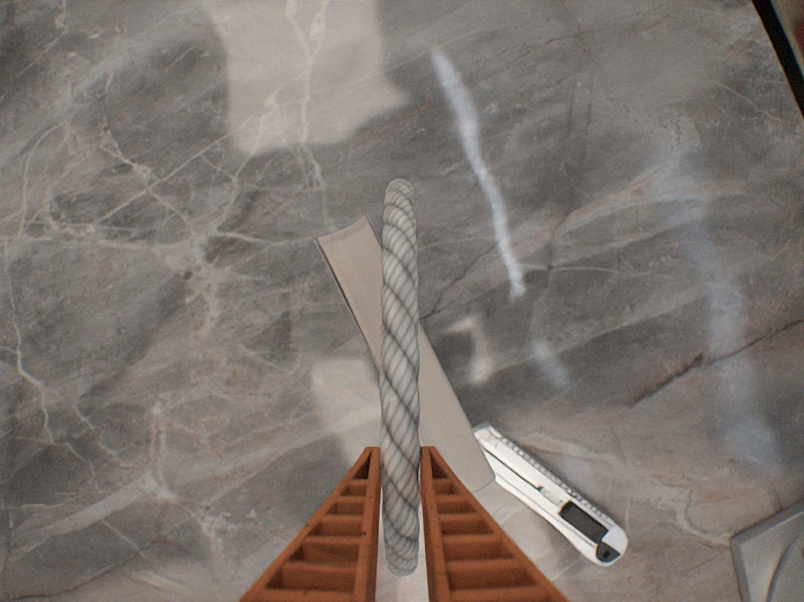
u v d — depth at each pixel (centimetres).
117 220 41.4
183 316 41.3
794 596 36.9
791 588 37.4
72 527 41.3
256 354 41.3
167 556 41.2
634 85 41.2
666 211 41.2
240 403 41.3
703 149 41.2
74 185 41.4
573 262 41.2
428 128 41.3
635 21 41.3
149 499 41.2
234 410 41.3
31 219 41.5
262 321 41.3
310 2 41.4
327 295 41.3
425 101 41.3
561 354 41.1
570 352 41.1
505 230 41.2
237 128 41.4
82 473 41.3
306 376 41.2
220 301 41.3
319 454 41.2
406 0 41.4
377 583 41.1
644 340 41.1
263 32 41.4
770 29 120.3
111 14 41.5
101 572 41.2
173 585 41.2
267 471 41.2
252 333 41.3
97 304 41.4
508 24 41.3
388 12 41.4
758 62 41.2
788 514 39.9
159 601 41.2
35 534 41.3
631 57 41.2
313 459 41.2
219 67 41.4
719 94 41.2
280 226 41.3
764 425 41.0
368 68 41.4
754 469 41.0
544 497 39.1
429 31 41.4
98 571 41.2
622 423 41.1
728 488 41.0
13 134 41.5
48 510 41.3
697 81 41.2
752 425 41.0
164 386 41.3
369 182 41.3
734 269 41.1
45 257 41.4
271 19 41.4
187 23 41.5
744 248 41.1
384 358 13.7
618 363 41.1
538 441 41.1
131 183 41.4
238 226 41.3
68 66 41.5
